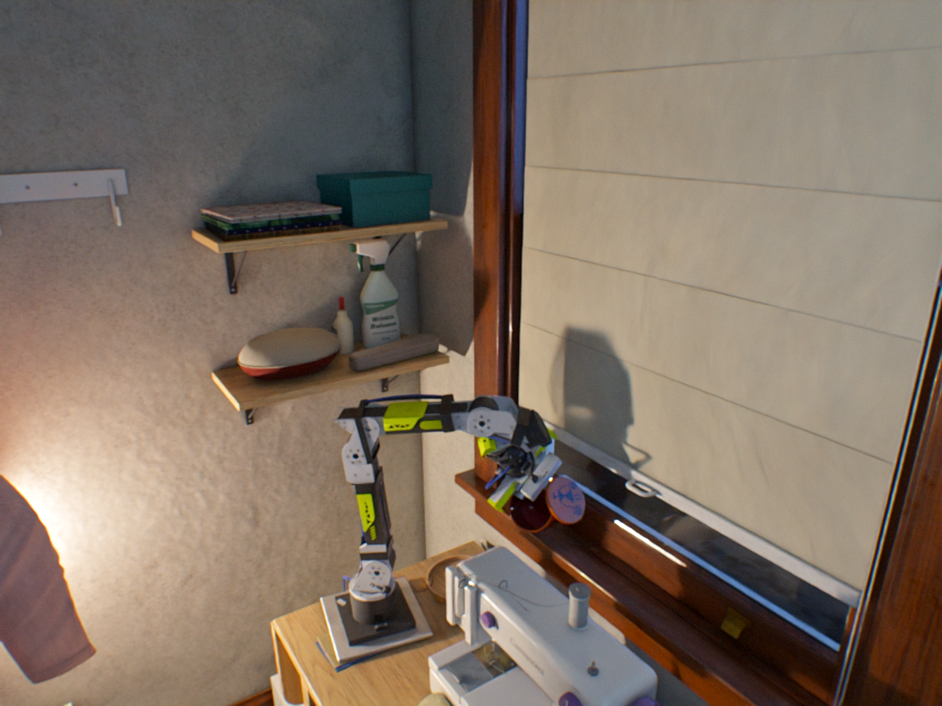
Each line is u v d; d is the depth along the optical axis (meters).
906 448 0.776
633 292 1.116
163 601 1.573
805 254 0.853
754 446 0.970
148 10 1.230
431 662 1.172
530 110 1.251
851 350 0.824
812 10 0.787
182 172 1.342
